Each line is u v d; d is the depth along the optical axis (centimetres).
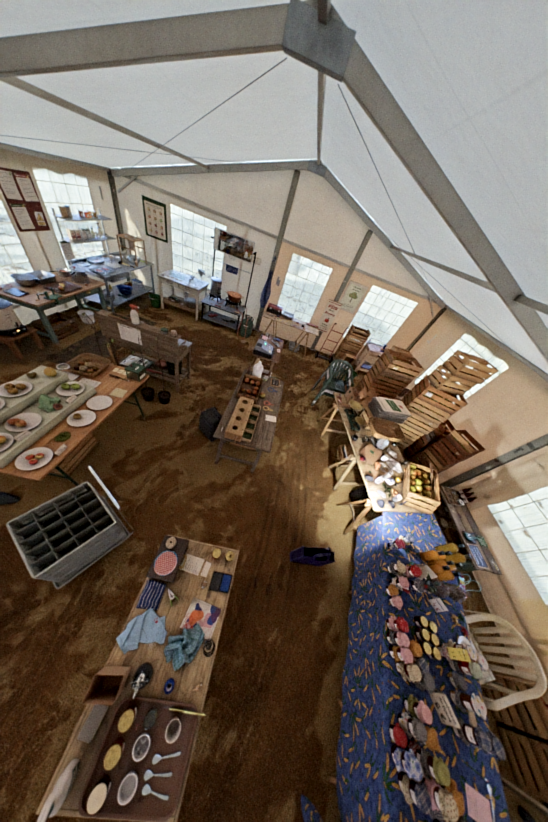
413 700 139.4
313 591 232.1
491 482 312.5
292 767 155.7
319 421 428.3
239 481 293.0
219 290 528.1
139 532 223.0
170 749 107.7
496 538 289.3
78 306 438.0
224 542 239.0
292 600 221.5
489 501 306.1
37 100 180.7
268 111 202.2
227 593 154.9
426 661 149.6
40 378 207.4
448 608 191.3
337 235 455.7
